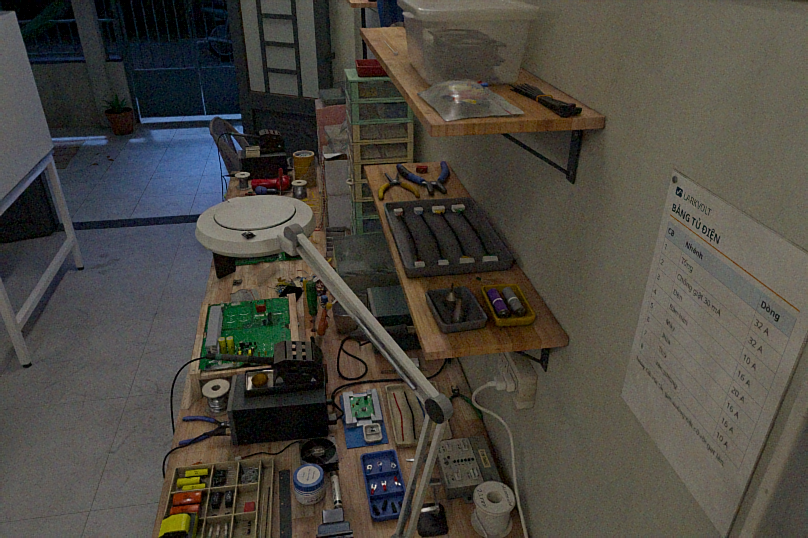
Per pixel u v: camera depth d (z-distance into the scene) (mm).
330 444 1352
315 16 3313
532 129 736
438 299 995
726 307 552
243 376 1409
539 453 1081
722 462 575
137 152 5486
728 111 533
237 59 3649
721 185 550
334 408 1472
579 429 902
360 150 1862
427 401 821
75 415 2529
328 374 1584
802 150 458
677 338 631
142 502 2147
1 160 2675
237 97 6364
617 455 790
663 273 647
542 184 966
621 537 797
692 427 618
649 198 668
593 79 772
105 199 4541
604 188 767
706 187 571
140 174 4998
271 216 1036
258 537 1158
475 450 1308
